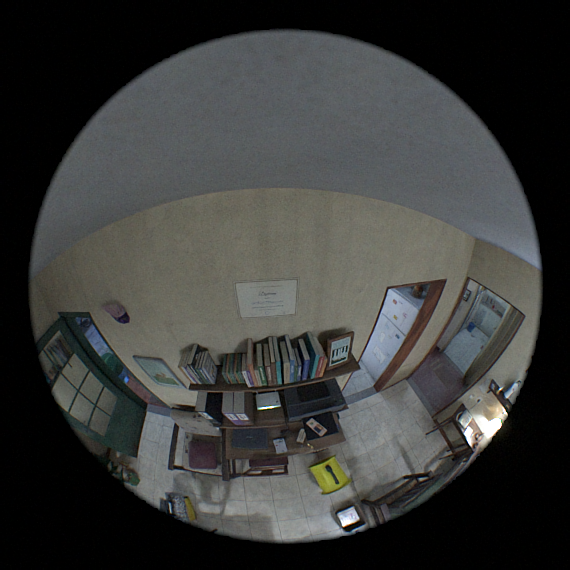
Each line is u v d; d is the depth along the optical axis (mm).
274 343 762
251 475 573
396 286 811
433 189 197
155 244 496
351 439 1296
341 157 183
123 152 61
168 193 308
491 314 1892
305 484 795
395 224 631
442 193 194
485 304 2197
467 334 2380
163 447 923
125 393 1100
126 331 648
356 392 1978
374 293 808
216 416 768
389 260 723
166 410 1491
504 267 478
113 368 1201
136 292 563
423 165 121
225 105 61
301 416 820
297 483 815
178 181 237
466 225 420
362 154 156
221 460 859
